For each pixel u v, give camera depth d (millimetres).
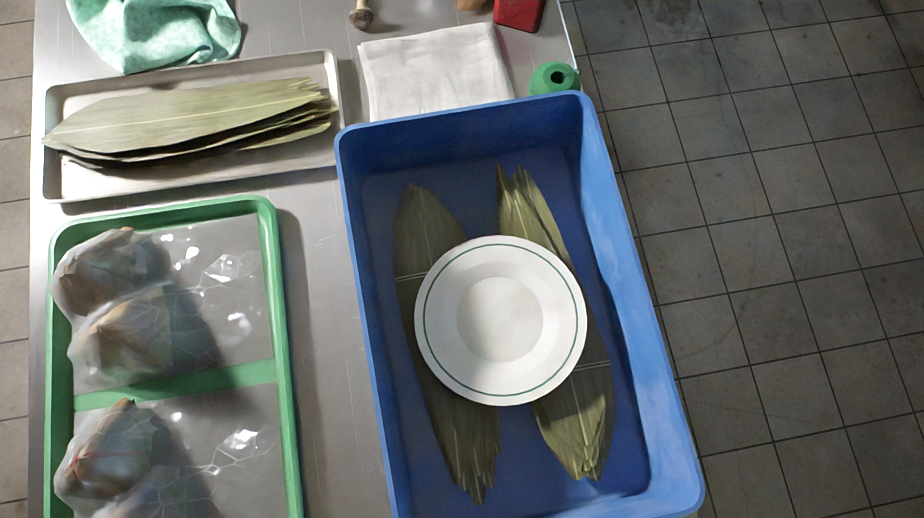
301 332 804
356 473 757
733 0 1971
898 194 1793
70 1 885
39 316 800
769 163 1808
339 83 910
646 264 1708
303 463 758
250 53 921
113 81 885
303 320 809
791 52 1922
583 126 787
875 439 1590
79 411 765
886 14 1976
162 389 776
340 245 839
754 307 1682
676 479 685
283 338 779
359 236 760
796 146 1827
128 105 845
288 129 862
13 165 1736
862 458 1575
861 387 1628
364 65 915
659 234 1734
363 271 732
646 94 1862
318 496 748
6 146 1752
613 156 1799
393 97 901
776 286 1701
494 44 924
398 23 943
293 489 733
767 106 1863
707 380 1621
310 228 845
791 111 1861
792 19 1958
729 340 1654
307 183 864
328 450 763
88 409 766
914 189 1799
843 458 1574
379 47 912
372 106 897
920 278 1720
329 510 744
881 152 1831
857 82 1898
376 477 756
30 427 760
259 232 838
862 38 1946
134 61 865
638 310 715
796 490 1549
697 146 1817
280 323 784
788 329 1667
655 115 1842
